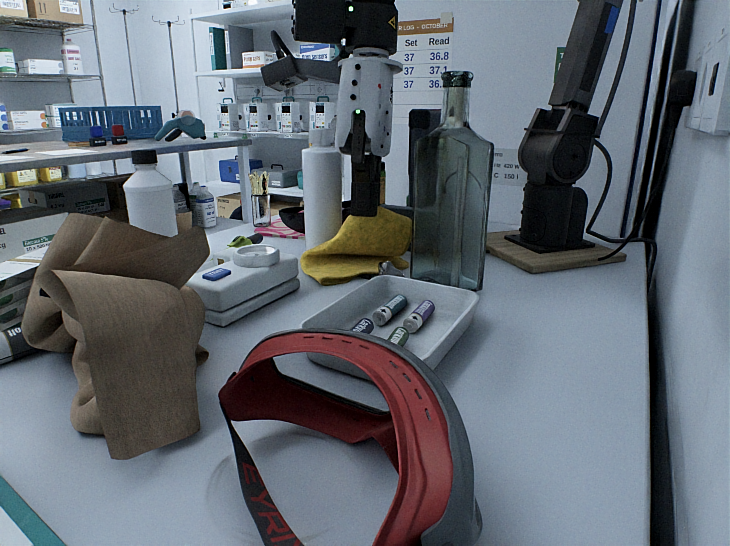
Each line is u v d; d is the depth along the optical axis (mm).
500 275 569
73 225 361
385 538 168
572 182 611
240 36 3423
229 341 405
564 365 369
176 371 280
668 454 338
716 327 272
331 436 288
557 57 807
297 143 3734
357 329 389
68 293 276
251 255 494
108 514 228
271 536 210
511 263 608
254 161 3701
